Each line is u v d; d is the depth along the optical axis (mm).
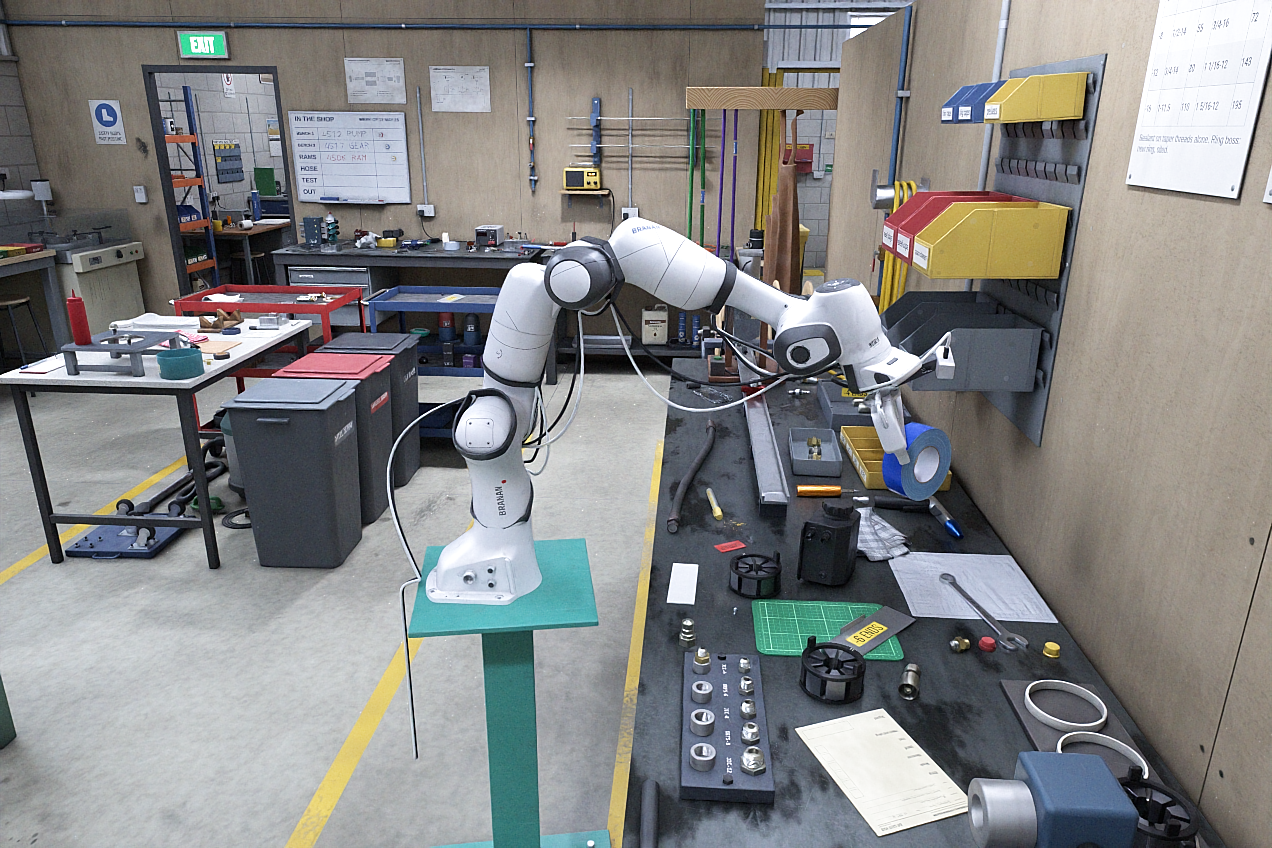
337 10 6021
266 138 9900
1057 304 1617
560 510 4114
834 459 2268
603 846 2187
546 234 6419
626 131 6151
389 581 3466
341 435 3503
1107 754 1200
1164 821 1058
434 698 2764
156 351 3566
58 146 6445
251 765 2474
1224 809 1095
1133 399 1340
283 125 6292
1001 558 1763
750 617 1545
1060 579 1580
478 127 6208
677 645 1460
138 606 3279
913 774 1171
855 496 2054
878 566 1728
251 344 3824
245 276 9150
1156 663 1257
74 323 3305
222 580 3466
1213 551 1129
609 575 3524
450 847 2182
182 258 6703
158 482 4400
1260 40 1060
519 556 1654
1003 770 1184
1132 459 1338
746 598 1606
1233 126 1107
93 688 2807
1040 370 1685
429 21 6004
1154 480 1274
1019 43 1861
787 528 1887
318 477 3413
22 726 2632
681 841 1062
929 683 1367
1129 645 1333
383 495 4060
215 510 4043
